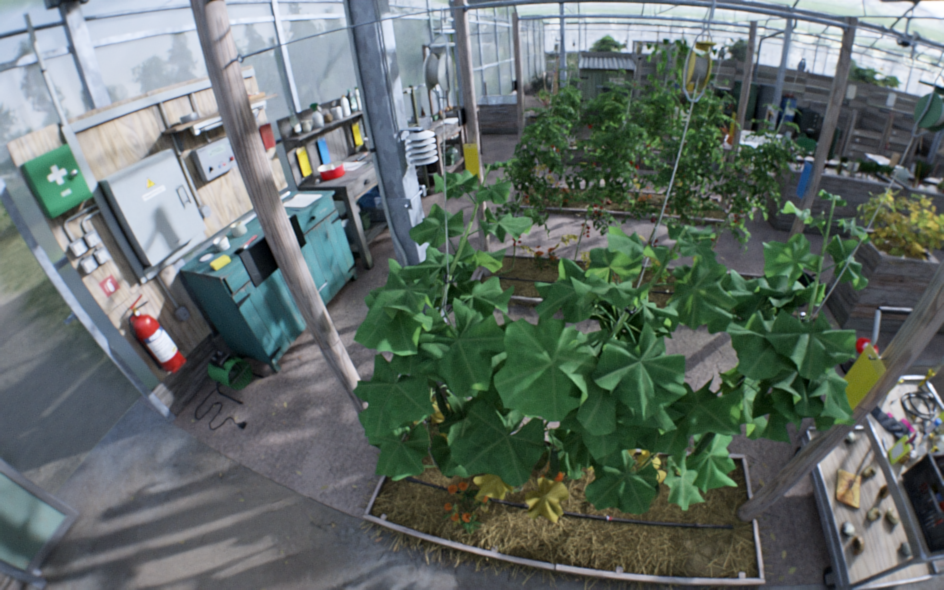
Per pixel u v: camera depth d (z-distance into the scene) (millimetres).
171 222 1692
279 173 2694
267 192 819
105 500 1310
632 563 1218
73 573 915
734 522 1273
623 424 708
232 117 691
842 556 922
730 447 1643
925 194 2684
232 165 2153
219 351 2043
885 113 5728
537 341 790
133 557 1098
